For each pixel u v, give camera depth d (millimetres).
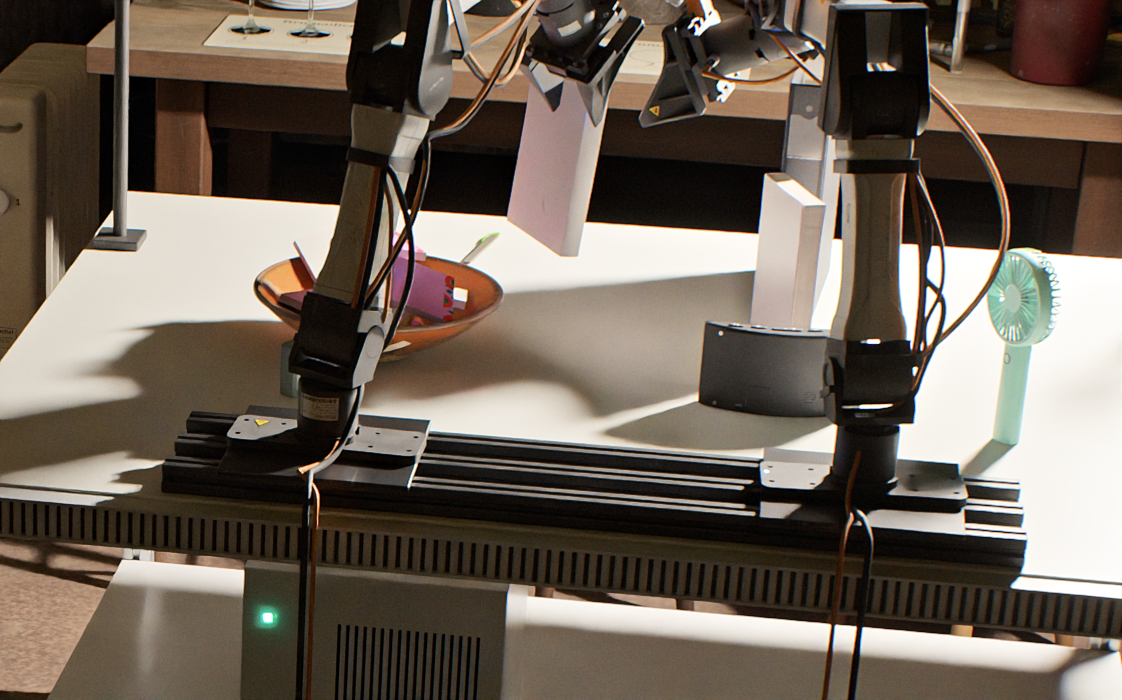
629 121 4780
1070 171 4648
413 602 3533
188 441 3233
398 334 3444
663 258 3918
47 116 5228
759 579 3035
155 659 4041
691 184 6748
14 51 5966
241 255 3920
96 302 3745
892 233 3029
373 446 3178
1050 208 5242
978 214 6623
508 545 3077
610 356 3577
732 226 6600
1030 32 4641
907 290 3805
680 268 3881
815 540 3050
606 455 3206
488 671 3547
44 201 5243
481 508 3117
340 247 3145
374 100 3135
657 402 3437
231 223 4045
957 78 4694
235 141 5543
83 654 4054
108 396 3445
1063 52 4626
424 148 3146
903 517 3038
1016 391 3296
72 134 5407
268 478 3135
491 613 3518
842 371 3051
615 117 4782
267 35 4909
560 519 3100
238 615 4170
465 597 3517
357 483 3116
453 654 3548
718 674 4008
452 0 3081
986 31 4970
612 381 3499
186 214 4081
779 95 4623
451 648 3545
